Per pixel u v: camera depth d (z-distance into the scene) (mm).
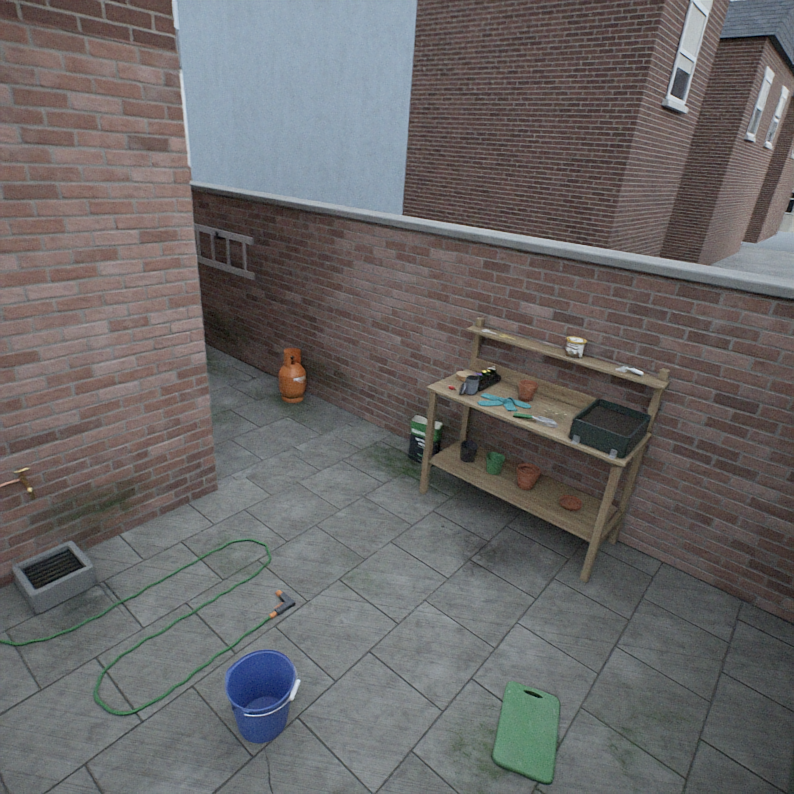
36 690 2306
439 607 2890
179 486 3455
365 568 3122
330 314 4748
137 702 2287
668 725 2364
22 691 2297
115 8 2348
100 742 2128
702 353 2873
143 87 2537
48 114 2289
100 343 2773
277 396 5167
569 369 3402
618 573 3237
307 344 5083
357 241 4282
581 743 2264
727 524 3039
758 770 2213
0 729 2147
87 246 2577
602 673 2586
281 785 2032
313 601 2867
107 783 1996
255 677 2299
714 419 2925
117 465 3072
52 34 2212
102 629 2610
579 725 2336
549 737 2249
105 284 2696
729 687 2566
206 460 3554
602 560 3334
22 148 2258
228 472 3922
